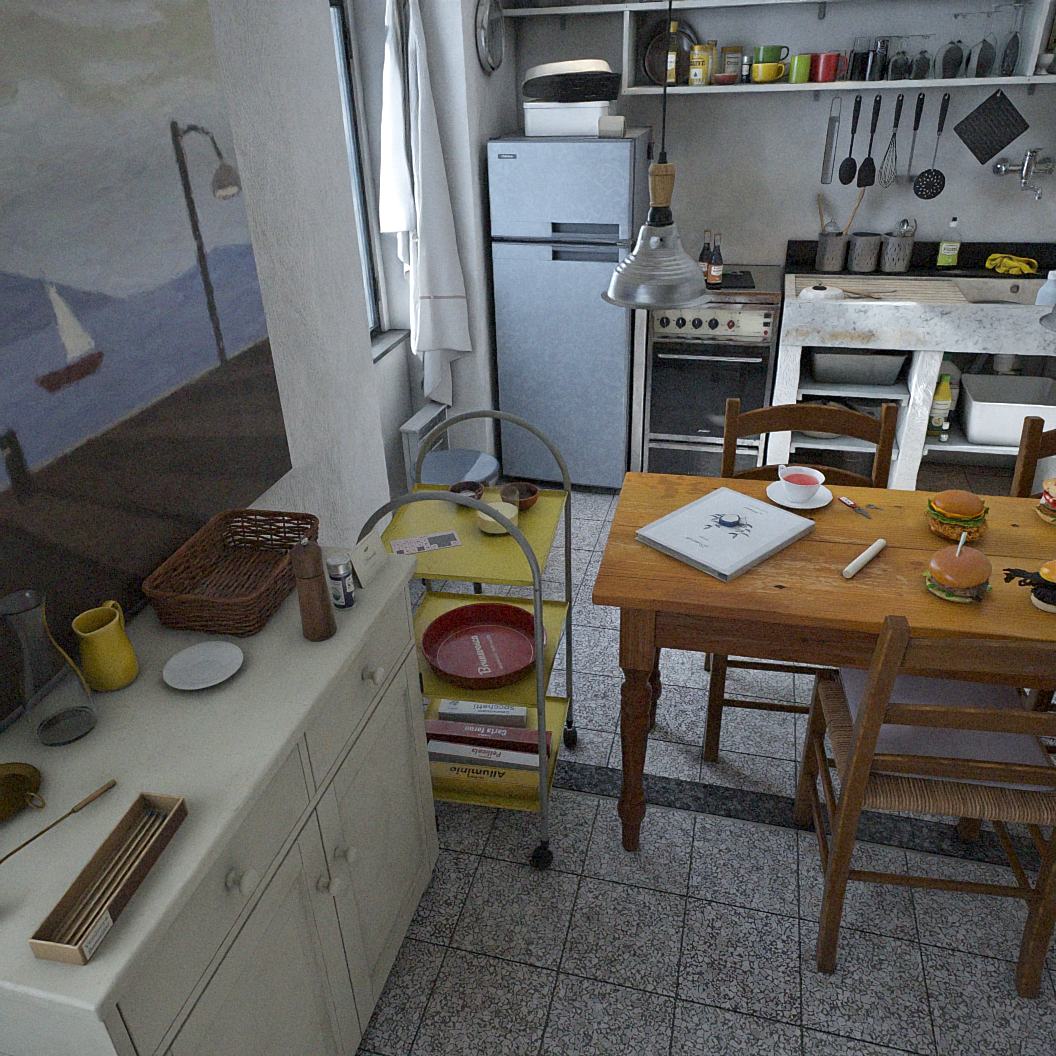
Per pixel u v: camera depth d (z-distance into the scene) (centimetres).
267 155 178.2
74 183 126.0
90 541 135.7
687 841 215.0
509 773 209.5
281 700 129.0
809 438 357.0
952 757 167.7
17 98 115.4
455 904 201.3
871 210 356.8
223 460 168.2
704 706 258.2
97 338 133.1
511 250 338.9
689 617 174.7
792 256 370.7
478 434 375.3
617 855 212.0
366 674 149.2
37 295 121.4
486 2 310.3
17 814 111.3
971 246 352.1
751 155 358.2
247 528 166.7
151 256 143.1
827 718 187.1
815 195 359.3
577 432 366.8
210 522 161.4
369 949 167.0
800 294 334.3
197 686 130.1
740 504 200.1
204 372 159.7
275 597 147.5
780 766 236.2
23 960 93.3
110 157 132.3
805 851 211.4
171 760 118.8
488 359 365.0
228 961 115.7
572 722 243.8
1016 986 180.2
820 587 172.4
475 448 379.0
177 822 107.8
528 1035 174.4
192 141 150.5
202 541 158.9
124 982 92.0
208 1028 112.6
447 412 373.8
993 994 179.2
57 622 130.7
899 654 143.4
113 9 130.3
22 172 117.1
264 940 126.1
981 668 142.1
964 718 149.8
